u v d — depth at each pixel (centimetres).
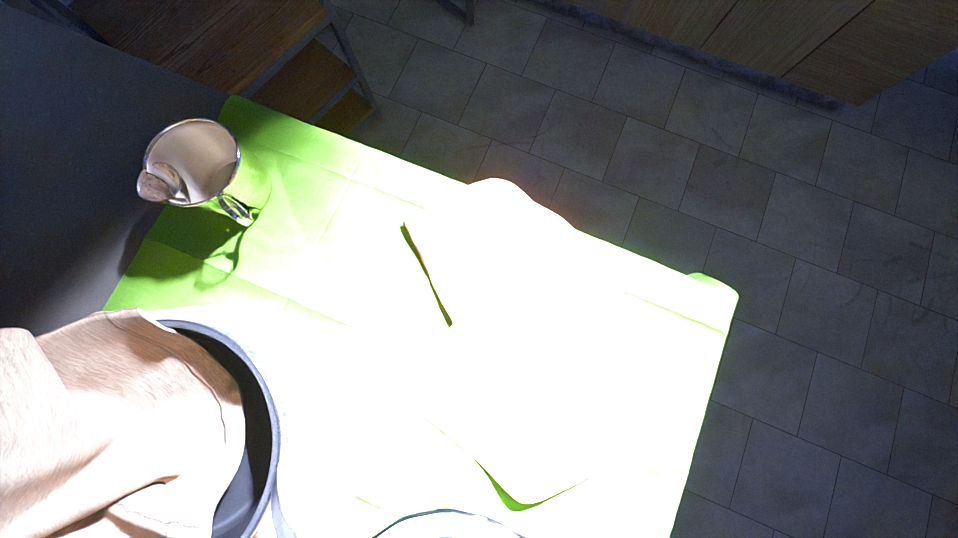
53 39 36.8
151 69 36.2
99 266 32.5
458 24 141.8
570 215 127.5
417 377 30.5
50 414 21.7
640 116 134.6
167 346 26.3
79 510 22.8
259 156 34.3
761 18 110.8
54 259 32.6
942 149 132.5
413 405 30.3
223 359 28.4
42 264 32.5
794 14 106.3
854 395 116.5
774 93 136.5
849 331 120.3
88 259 32.6
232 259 32.5
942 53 100.8
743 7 110.0
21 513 21.9
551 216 33.8
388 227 33.1
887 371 117.9
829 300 122.2
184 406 27.6
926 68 138.7
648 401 30.2
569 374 30.6
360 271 32.3
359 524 28.6
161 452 26.3
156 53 84.9
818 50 112.7
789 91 135.5
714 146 132.5
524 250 31.3
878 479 112.0
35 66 36.2
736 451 113.4
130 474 24.4
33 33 36.9
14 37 36.8
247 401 28.1
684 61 139.0
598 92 136.4
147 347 25.9
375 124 133.8
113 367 25.7
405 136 132.9
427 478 29.2
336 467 27.2
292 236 32.9
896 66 108.2
